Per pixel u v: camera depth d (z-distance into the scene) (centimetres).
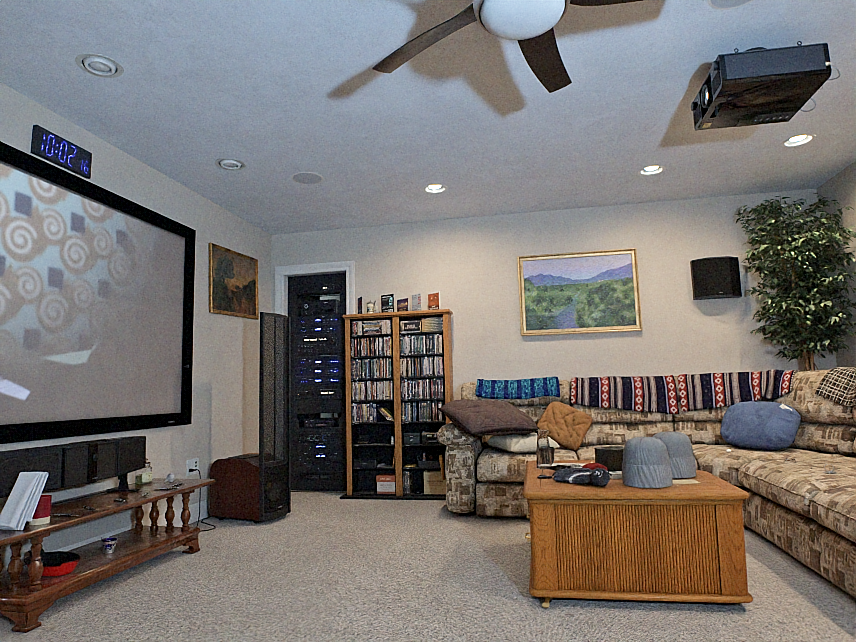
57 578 232.4
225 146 342.6
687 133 341.5
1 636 205.1
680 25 236.6
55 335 286.5
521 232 490.1
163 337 372.1
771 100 251.8
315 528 367.9
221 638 202.8
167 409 372.2
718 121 271.9
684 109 311.0
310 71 264.9
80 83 266.9
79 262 304.5
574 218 482.2
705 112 270.4
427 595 242.0
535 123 324.5
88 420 302.3
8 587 218.6
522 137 342.6
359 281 515.3
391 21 230.3
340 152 357.0
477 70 268.3
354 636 202.7
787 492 259.8
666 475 230.2
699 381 407.4
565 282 475.4
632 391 420.8
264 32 234.5
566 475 250.8
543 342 475.9
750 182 428.6
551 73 222.9
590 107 307.0
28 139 276.5
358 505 439.5
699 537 217.4
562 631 201.7
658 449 232.1
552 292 476.7
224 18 224.6
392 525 371.0
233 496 389.4
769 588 234.6
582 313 469.8
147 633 207.8
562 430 406.7
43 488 245.1
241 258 477.3
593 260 472.7
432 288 500.7
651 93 293.1
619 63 264.8
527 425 393.5
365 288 513.4
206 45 241.8
